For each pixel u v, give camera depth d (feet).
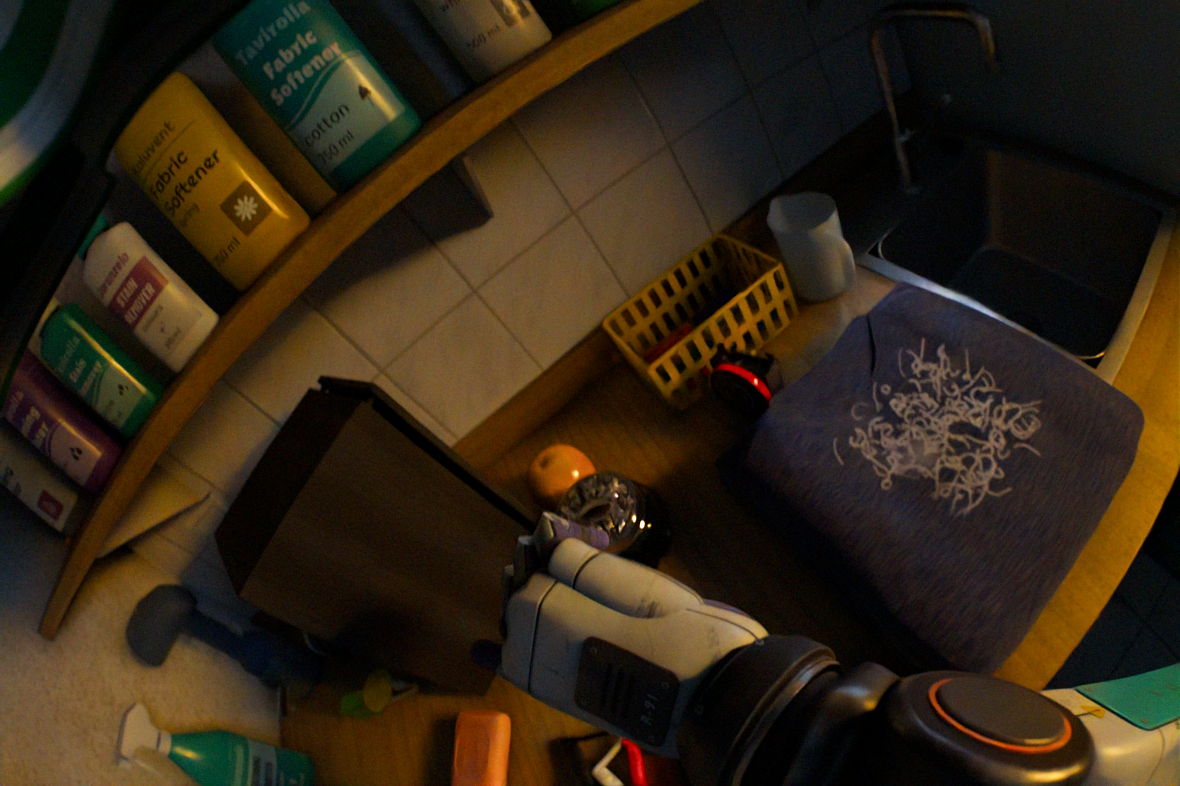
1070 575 0.771
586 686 0.530
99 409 1.032
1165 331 0.847
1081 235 1.521
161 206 0.943
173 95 0.812
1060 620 0.727
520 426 2.197
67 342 0.898
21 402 0.848
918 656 0.806
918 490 1.024
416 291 1.766
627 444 1.903
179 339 1.092
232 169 0.981
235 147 0.980
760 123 1.950
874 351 1.353
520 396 2.128
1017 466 0.895
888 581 0.936
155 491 1.493
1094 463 0.758
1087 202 1.387
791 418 1.360
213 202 0.980
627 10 0.891
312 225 1.136
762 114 1.931
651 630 0.518
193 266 1.368
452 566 1.369
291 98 0.948
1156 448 0.740
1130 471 0.777
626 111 1.723
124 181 1.104
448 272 1.780
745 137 1.960
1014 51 1.375
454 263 1.773
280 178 1.377
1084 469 0.770
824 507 1.141
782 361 1.756
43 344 0.856
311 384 1.759
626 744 1.112
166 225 1.255
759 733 0.365
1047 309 1.739
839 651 1.038
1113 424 0.757
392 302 1.748
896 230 1.859
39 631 0.897
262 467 1.289
